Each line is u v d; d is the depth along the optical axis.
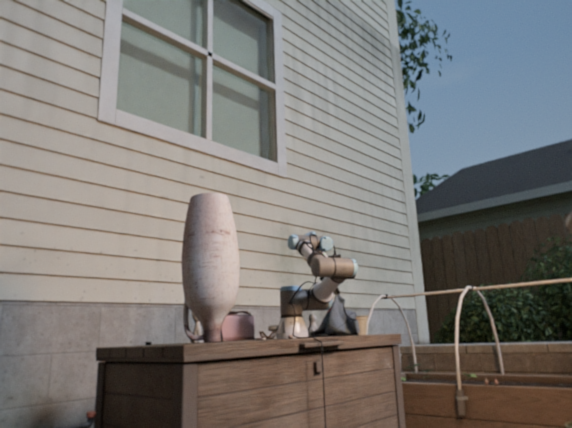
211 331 1.502
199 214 1.544
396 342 2.092
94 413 1.488
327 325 2.028
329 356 1.763
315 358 1.704
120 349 1.513
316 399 1.666
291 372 1.601
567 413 1.921
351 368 1.847
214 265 1.491
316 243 1.943
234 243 1.567
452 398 2.243
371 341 1.952
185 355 1.290
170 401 1.315
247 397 1.441
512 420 2.053
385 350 2.047
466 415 2.187
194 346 1.316
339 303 2.085
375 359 1.979
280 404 1.536
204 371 1.345
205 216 1.538
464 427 2.184
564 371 2.488
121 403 1.484
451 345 2.917
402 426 2.021
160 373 1.368
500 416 2.088
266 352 1.511
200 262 1.490
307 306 1.908
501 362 2.641
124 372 1.501
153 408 1.364
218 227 1.535
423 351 3.032
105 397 1.555
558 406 1.946
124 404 1.471
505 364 2.690
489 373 2.744
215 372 1.373
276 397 1.529
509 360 2.679
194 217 1.546
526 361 2.619
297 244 1.897
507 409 2.074
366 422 1.852
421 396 2.347
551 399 1.967
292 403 1.576
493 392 2.124
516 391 2.061
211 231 1.522
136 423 1.410
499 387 2.110
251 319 2.018
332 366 1.765
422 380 2.809
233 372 1.421
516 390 2.062
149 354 1.397
